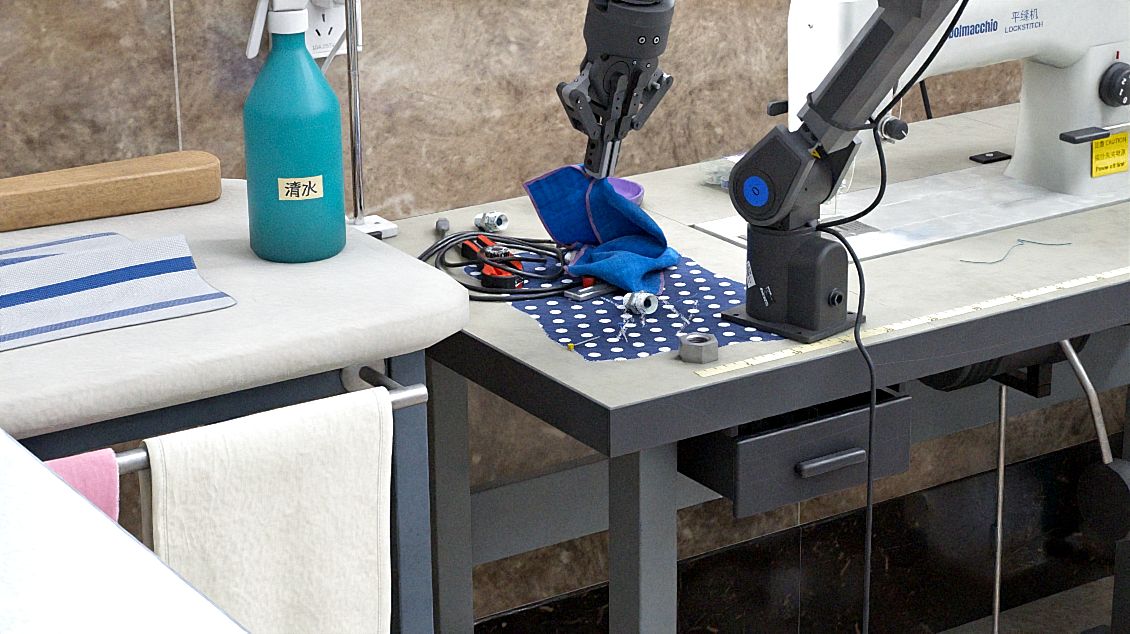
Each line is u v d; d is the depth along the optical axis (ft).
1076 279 7.242
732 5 9.051
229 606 5.903
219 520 5.824
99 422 5.897
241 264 6.498
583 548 9.363
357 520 6.054
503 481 8.022
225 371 5.889
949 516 10.415
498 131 8.628
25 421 5.632
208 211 6.979
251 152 6.444
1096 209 7.937
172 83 7.881
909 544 10.326
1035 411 10.559
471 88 8.517
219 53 7.944
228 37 7.946
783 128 6.624
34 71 7.609
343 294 6.247
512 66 8.586
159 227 6.833
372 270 6.436
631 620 6.907
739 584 9.844
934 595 10.497
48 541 0.512
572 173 7.269
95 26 7.681
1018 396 9.226
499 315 6.989
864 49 6.430
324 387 6.225
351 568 6.082
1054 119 8.095
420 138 8.457
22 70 7.587
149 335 5.961
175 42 7.847
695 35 8.993
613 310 7.015
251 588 5.929
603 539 9.406
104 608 0.481
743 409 6.523
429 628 6.604
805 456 6.732
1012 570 10.730
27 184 6.834
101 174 6.926
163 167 6.990
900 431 6.909
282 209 6.444
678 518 9.589
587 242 7.482
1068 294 7.115
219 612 0.482
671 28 8.924
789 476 6.719
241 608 5.925
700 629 9.793
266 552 5.932
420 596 6.558
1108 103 8.029
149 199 6.960
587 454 9.248
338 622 6.097
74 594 0.487
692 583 9.702
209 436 5.777
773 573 9.933
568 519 8.177
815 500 9.975
